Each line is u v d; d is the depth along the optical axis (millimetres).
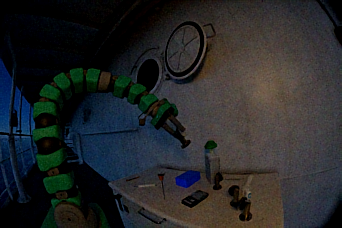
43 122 249
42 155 220
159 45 1153
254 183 474
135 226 571
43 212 656
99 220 302
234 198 372
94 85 439
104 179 2146
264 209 270
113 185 707
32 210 572
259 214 259
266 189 383
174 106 574
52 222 198
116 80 475
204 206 416
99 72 451
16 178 670
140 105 512
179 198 517
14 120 844
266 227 187
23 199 632
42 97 277
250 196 372
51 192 203
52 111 280
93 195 1437
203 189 567
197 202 443
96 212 351
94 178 2160
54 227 179
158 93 1148
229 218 301
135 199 535
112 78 476
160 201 506
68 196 238
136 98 510
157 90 1150
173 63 922
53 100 303
